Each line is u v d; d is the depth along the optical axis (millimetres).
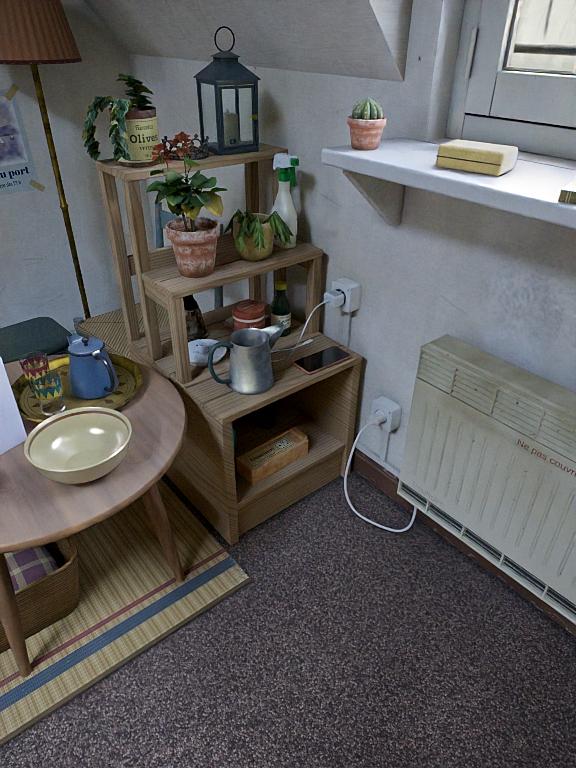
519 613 1286
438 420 1173
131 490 979
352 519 1523
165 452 1066
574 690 1139
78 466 1020
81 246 2071
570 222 730
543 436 986
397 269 1284
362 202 1296
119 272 1381
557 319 1022
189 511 1535
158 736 1058
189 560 1396
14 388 1212
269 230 1302
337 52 1151
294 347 1466
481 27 996
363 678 1155
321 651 1204
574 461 953
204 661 1182
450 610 1291
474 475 1147
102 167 1237
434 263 1196
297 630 1244
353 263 1391
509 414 1034
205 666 1173
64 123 1853
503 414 1039
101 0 1653
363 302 1412
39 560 1233
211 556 1408
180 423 1143
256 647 1210
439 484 1239
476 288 1135
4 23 1447
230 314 1636
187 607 1285
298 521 1515
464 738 1060
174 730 1067
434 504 1277
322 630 1245
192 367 1384
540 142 996
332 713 1096
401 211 1212
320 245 1465
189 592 1318
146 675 1156
